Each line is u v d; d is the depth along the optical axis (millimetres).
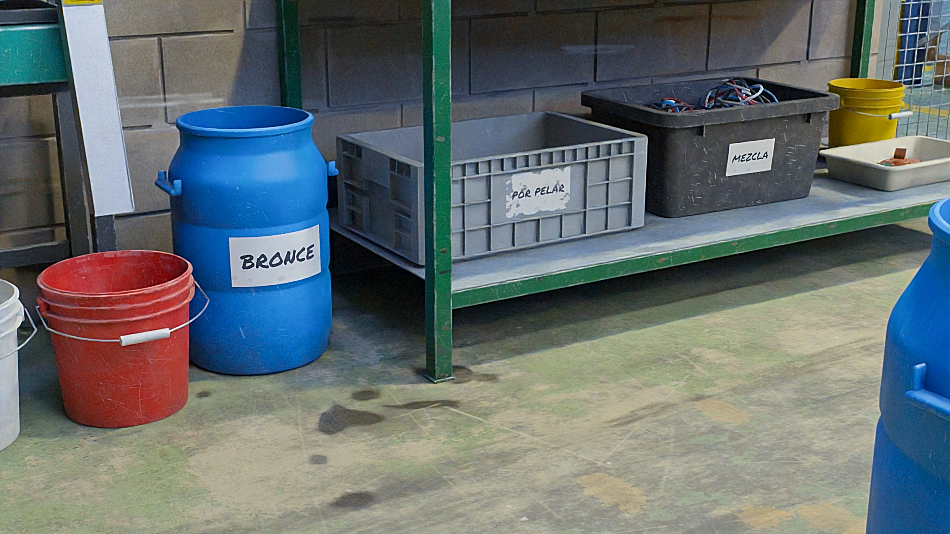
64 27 2175
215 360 2473
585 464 2104
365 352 2605
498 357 2577
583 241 2762
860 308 2873
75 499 1990
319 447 2168
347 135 2799
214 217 2372
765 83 3274
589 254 2666
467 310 2860
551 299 2935
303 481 2046
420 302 2915
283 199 2383
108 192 2209
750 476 2063
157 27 2735
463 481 2045
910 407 1250
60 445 2180
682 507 1961
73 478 2060
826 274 3121
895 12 3971
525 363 2545
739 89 3106
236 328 2434
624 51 3409
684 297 2949
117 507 1964
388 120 3088
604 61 3382
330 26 2951
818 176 3367
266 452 2150
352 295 2965
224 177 2350
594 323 2776
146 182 2811
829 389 2416
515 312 2847
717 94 3184
